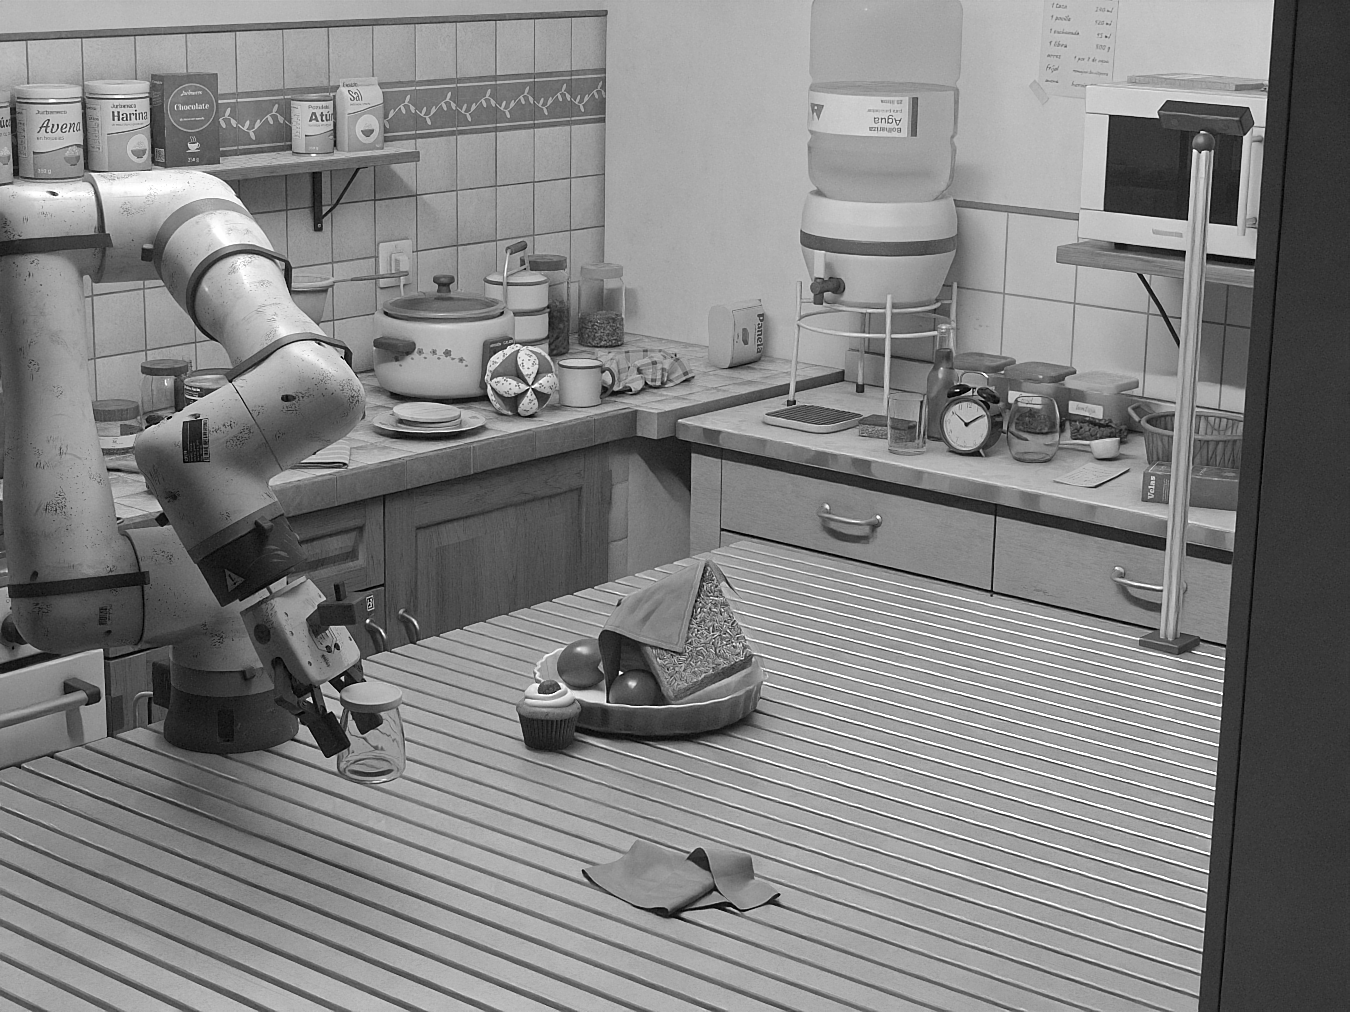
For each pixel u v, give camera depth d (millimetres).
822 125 4233
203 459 2373
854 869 2451
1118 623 3822
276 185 4348
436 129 4625
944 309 4511
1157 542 3748
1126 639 3227
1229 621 1872
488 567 4110
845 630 3247
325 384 2396
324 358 2414
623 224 5005
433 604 4025
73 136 3847
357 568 3874
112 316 4123
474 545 4074
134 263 2696
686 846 2503
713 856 2392
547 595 4237
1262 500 1832
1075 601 3866
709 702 2812
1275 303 1803
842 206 4234
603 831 2539
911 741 2825
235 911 2325
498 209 4790
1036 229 4349
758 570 3528
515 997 2155
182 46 4137
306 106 4242
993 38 4343
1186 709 2951
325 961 2220
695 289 4908
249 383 2402
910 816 2594
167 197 2696
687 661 2835
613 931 2295
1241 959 1916
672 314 4960
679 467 4491
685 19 4801
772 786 2675
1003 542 3937
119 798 2607
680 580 2851
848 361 4664
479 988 2171
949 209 4281
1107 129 3819
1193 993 2185
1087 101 3832
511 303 4567
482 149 4728
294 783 2660
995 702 2969
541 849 2489
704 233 4867
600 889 2398
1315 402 1790
